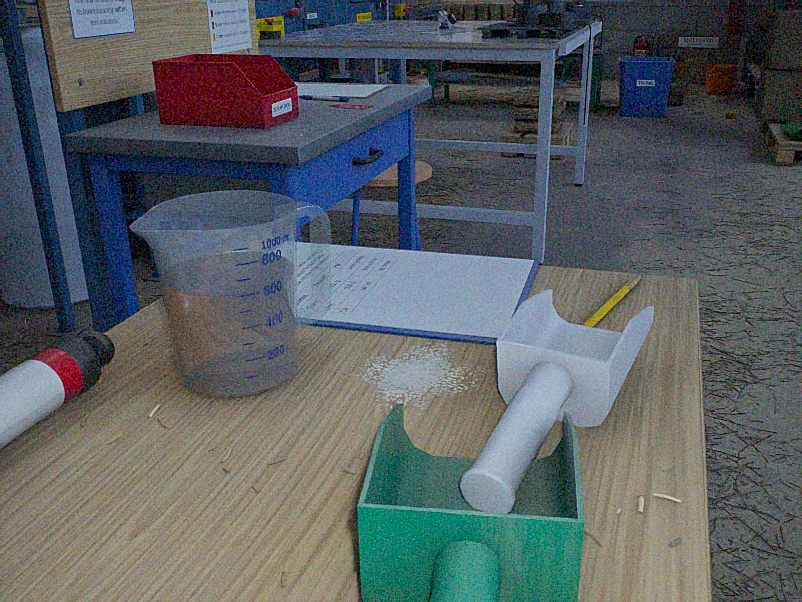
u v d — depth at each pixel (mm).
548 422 512
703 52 8605
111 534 466
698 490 496
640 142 5697
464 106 7330
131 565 441
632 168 4957
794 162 5032
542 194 3206
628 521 470
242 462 533
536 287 819
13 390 548
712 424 2158
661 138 5819
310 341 707
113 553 451
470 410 591
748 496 1857
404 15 5550
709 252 3464
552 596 369
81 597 419
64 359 593
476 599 329
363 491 375
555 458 507
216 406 603
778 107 5459
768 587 1588
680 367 650
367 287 815
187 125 1628
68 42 1543
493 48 3057
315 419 583
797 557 1667
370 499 387
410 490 488
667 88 6538
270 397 614
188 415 591
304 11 4181
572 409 563
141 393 623
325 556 445
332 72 10068
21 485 512
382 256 904
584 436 556
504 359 569
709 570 433
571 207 4152
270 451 545
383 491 434
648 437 553
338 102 1888
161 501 495
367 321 735
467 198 4360
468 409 593
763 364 2477
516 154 5302
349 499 493
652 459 529
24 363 578
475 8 6976
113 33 1662
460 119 6705
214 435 565
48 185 2603
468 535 363
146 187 1646
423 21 4444
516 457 477
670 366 652
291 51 3319
